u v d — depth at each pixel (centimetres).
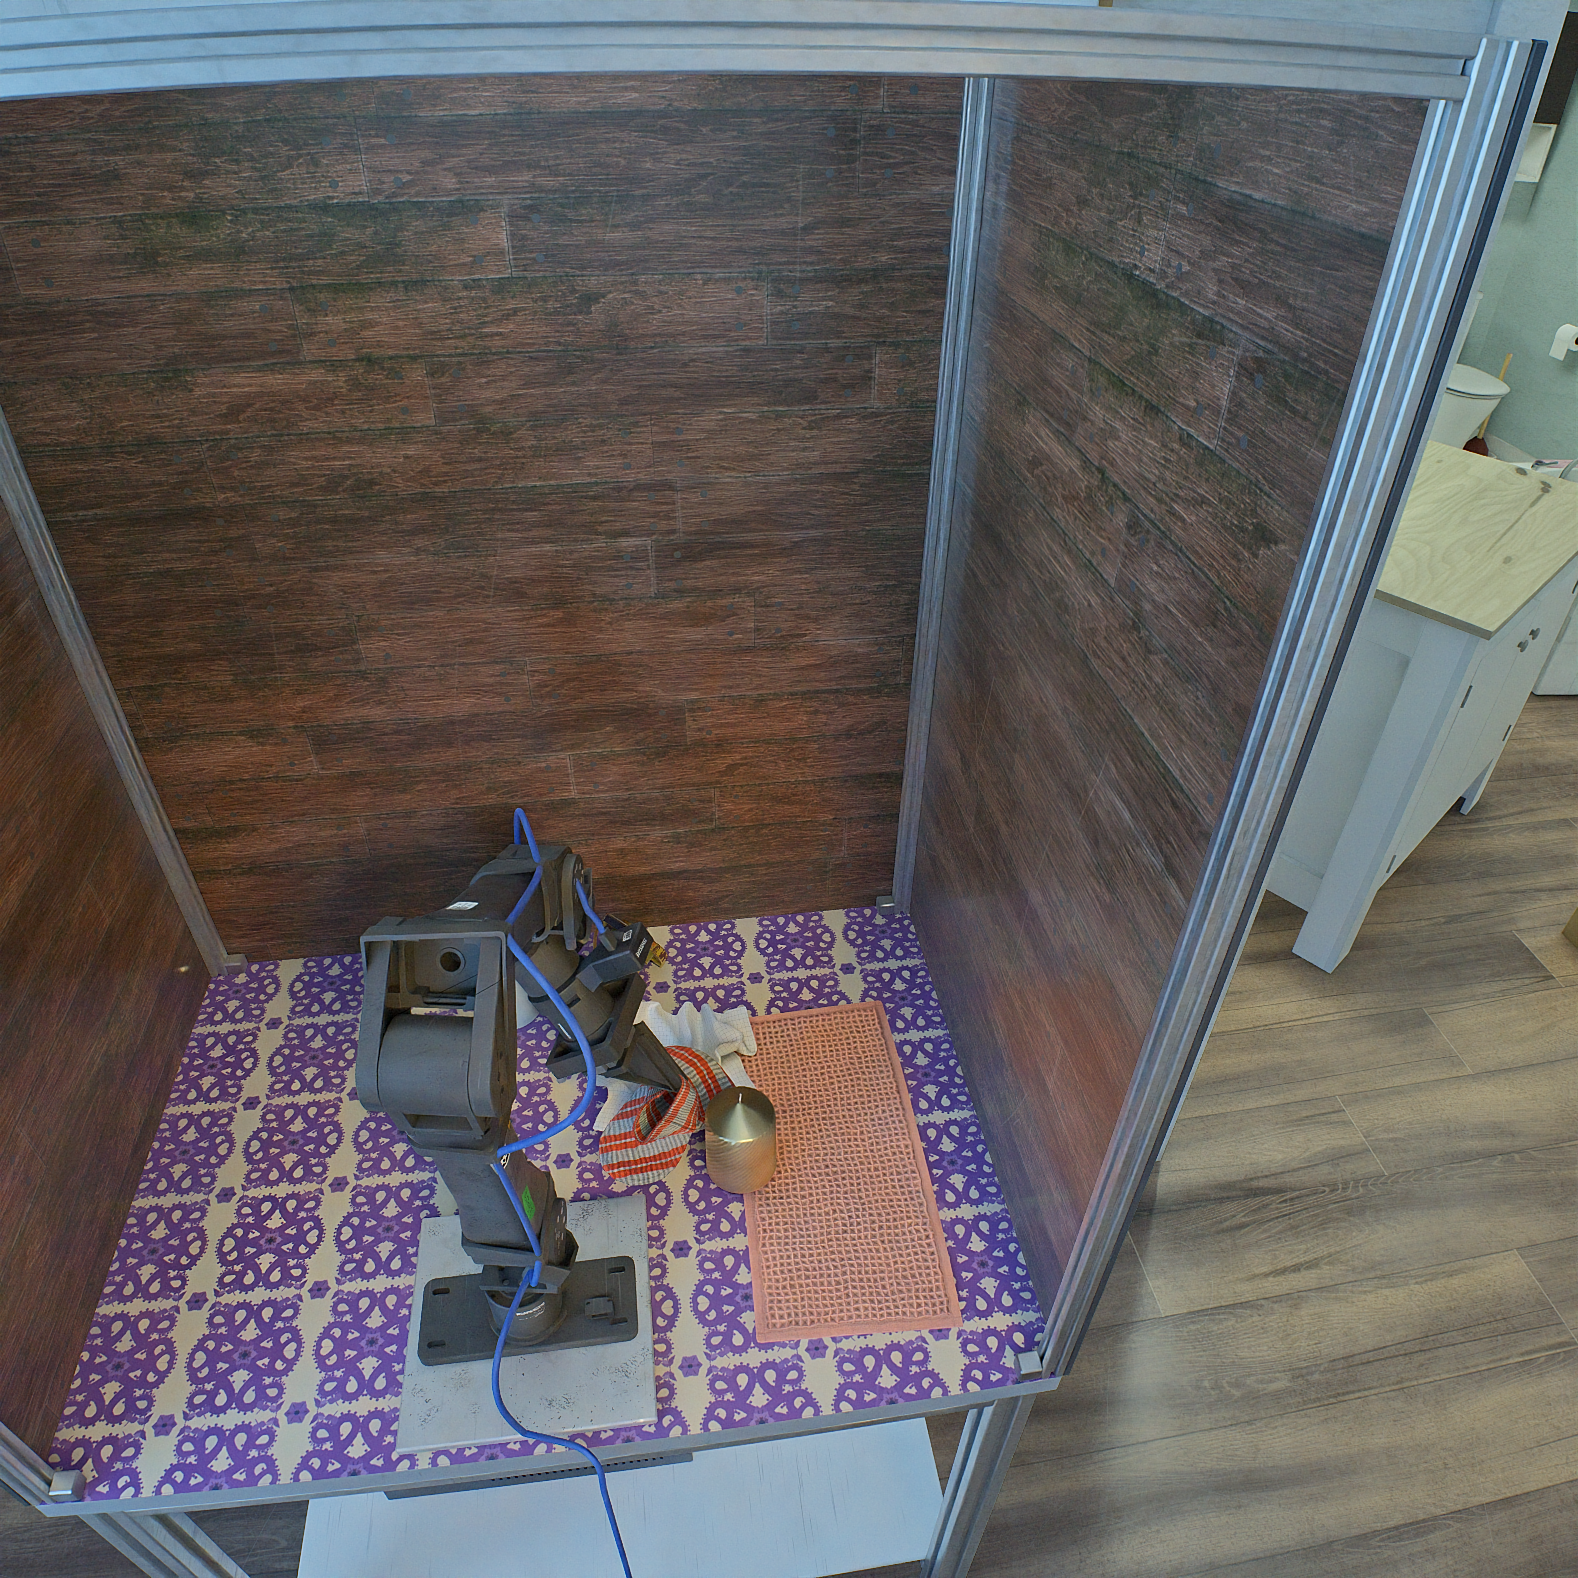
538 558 101.6
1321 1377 170.6
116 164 76.9
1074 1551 150.7
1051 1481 158.5
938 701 113.5
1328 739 224.2
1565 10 92.9
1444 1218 193.6
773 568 105.9
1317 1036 228.7
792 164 84.4
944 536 104.4
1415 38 32.1
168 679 103.1
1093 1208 75.3
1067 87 68.2
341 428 91.5
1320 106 43.6
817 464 100.1
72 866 96.1
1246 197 49.8
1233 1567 148.6
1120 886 71.5
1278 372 48.9
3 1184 81.1
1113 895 72.7
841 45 30.7
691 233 86.4
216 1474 81.9
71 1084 92.5
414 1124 68.6
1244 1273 185.5
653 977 126.1
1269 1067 222.1
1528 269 492.1
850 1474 138.7
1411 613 198.8
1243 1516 154.1
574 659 108.7
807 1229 100.4
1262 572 51.8
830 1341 92.1
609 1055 92.6
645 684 111.7
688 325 90.8
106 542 94.0
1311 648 46.3
